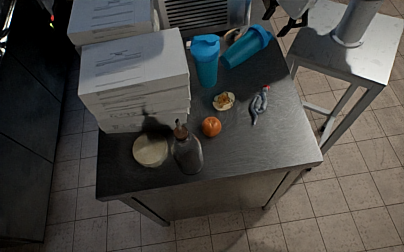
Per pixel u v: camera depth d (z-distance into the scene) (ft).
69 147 6.196
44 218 4.928
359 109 3.350
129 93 2.142
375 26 3.261
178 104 2.383
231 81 3.048
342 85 6.376
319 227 4.954
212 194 3.434
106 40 2.548
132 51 2.265
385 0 7.600
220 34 3.413
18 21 5.109
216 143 2.698
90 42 2.543
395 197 5.091
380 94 6.174
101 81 2.117
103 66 2.207
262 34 2.984
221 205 4.149
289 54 3.189
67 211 5.489
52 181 5.830
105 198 2.572
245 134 2.718
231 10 3.125
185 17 3.118
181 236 5.080
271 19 7.620
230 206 4.329
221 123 2.801
